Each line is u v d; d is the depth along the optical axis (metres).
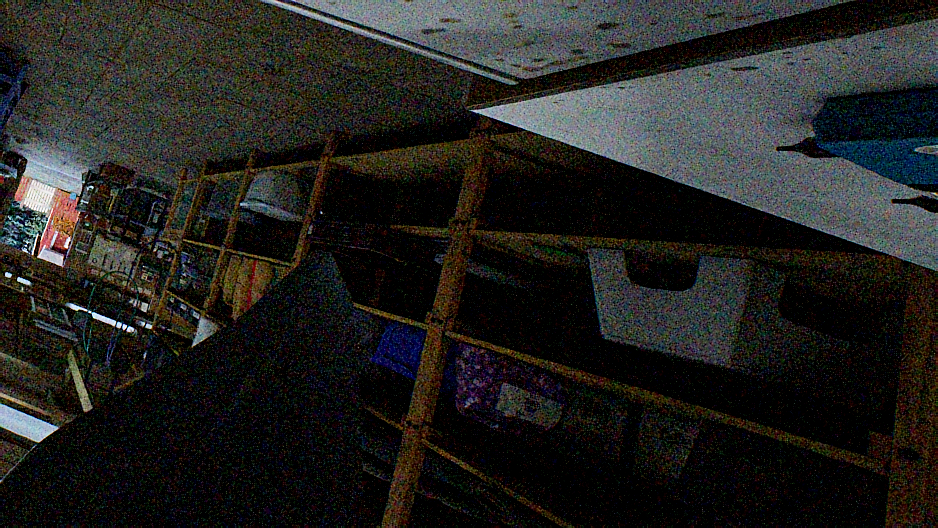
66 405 4.270
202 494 0.051
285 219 2.886
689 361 0.992
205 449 0.053
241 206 3.011
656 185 1.435
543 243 1.278
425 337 1.526
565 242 1.206
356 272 2.483
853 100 0.093
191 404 0.056
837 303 0.962
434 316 1.453
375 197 2.306
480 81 0.150
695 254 0.986
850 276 0.835
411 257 1.725
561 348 1.442
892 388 0.876
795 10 0.086
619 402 1.222
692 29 0.098
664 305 1.011
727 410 1.152
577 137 0.142
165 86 2.570
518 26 0.115
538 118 0.140
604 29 0.106
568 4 0.103
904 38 0.079
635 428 1.197
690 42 0.102
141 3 1.797
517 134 1.411
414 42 0.136
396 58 1.535
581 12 0.104
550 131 0.145
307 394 0.065
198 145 3.524
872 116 0.089
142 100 2.965
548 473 1.330
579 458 1.256
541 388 1.245
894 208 0.121
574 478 1.375
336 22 0.139
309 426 0.064
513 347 1.382
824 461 0.780
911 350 0.704
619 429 1.204
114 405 0.062
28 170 12.395
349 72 1.728
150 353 3.416
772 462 0.816
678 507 1.171
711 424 0.906
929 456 0.664
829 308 1.000
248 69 2.004
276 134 2.661
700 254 0.977
